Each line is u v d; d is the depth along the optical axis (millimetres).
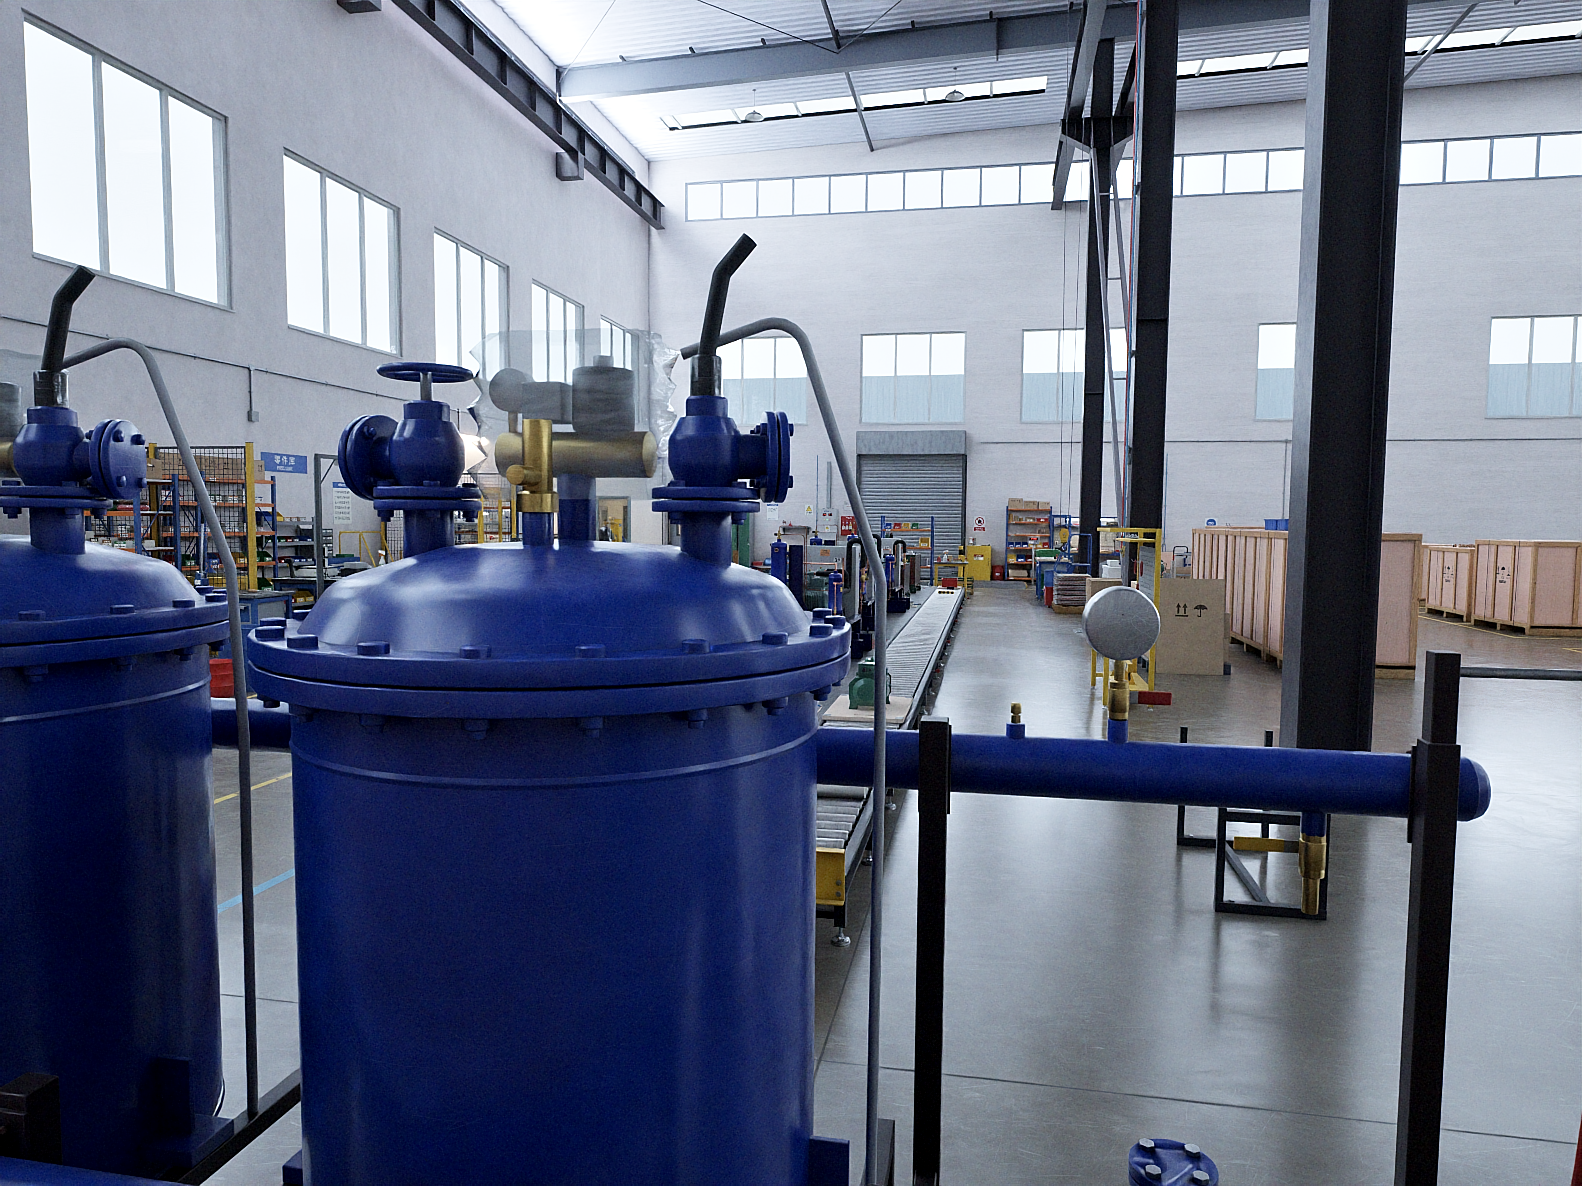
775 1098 1070
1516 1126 2576
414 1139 943
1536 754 6774
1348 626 5718
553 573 988
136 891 1298
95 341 10608
